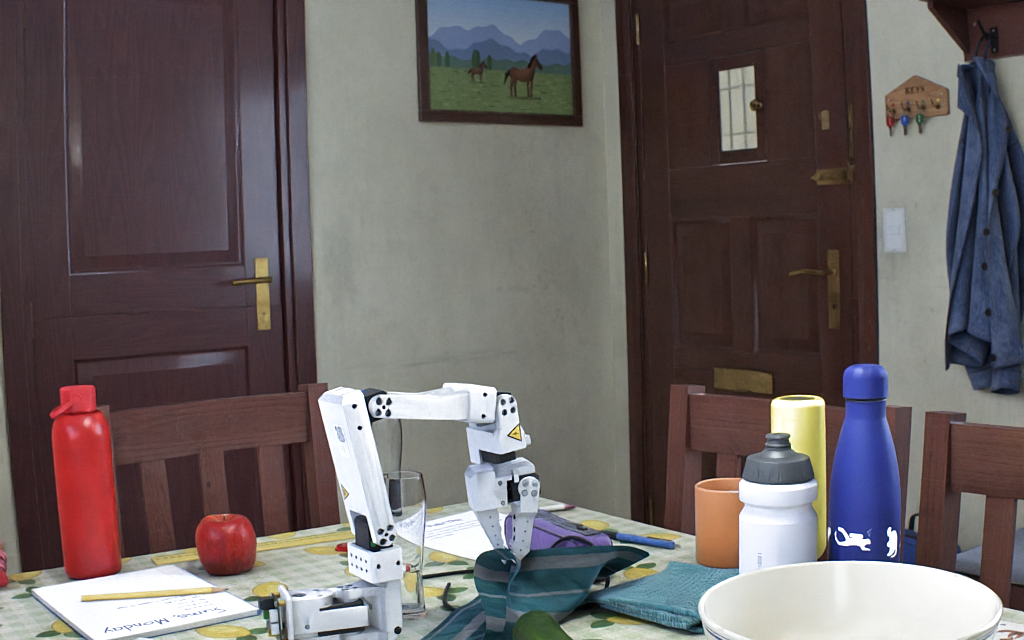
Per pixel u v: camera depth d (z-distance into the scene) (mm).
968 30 2772
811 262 3298
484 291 3723
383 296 3516
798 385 3358
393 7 3499
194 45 3166
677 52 3673
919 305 2986
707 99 3581
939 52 2871
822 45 3192
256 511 3323
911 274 3001
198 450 1814
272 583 1371
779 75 3333
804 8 3246
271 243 3324
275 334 3341
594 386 3989
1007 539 1292
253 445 1865
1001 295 2617
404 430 3572
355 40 3431
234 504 3282
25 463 2902
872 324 3099
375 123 3480
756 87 3413
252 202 3286
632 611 1195
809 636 999
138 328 3106
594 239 3969
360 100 3449
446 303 3644
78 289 3006
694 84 3622
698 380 3699
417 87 3553
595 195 3966
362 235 3469
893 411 1422
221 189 3232
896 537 1086
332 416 1072
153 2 3090
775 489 1059
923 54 2912
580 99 3892
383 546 1076
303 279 3351
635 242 3878
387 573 1076
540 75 3804
